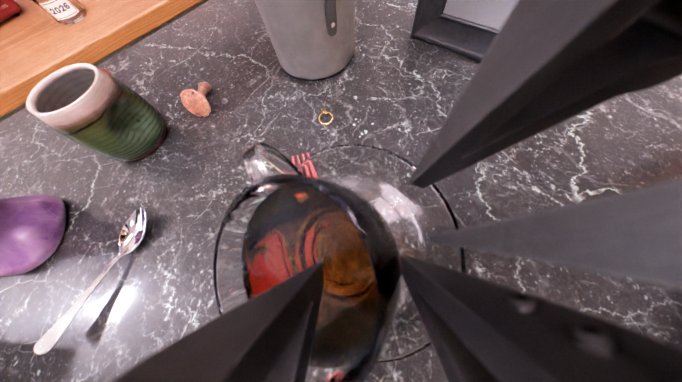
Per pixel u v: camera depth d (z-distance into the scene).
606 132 0.237
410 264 0.079
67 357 0.203
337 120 0.282
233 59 0.355
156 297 0.217
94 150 0.256
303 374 0.065
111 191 0.274
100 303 0.220
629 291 0.179
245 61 0.350
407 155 0.251
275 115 0.297
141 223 0.243
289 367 0.061
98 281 0.216
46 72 0.388
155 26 0.448
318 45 0.266
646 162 0.220
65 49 0.400
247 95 0.318
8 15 0.456
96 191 0.277
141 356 0.197
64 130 0.226
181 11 0.462
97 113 0.227
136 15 0.423
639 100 0.249
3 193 0.291
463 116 0.059
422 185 0.081
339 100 0.296
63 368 0.200
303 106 0.298
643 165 0.219
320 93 0.305
